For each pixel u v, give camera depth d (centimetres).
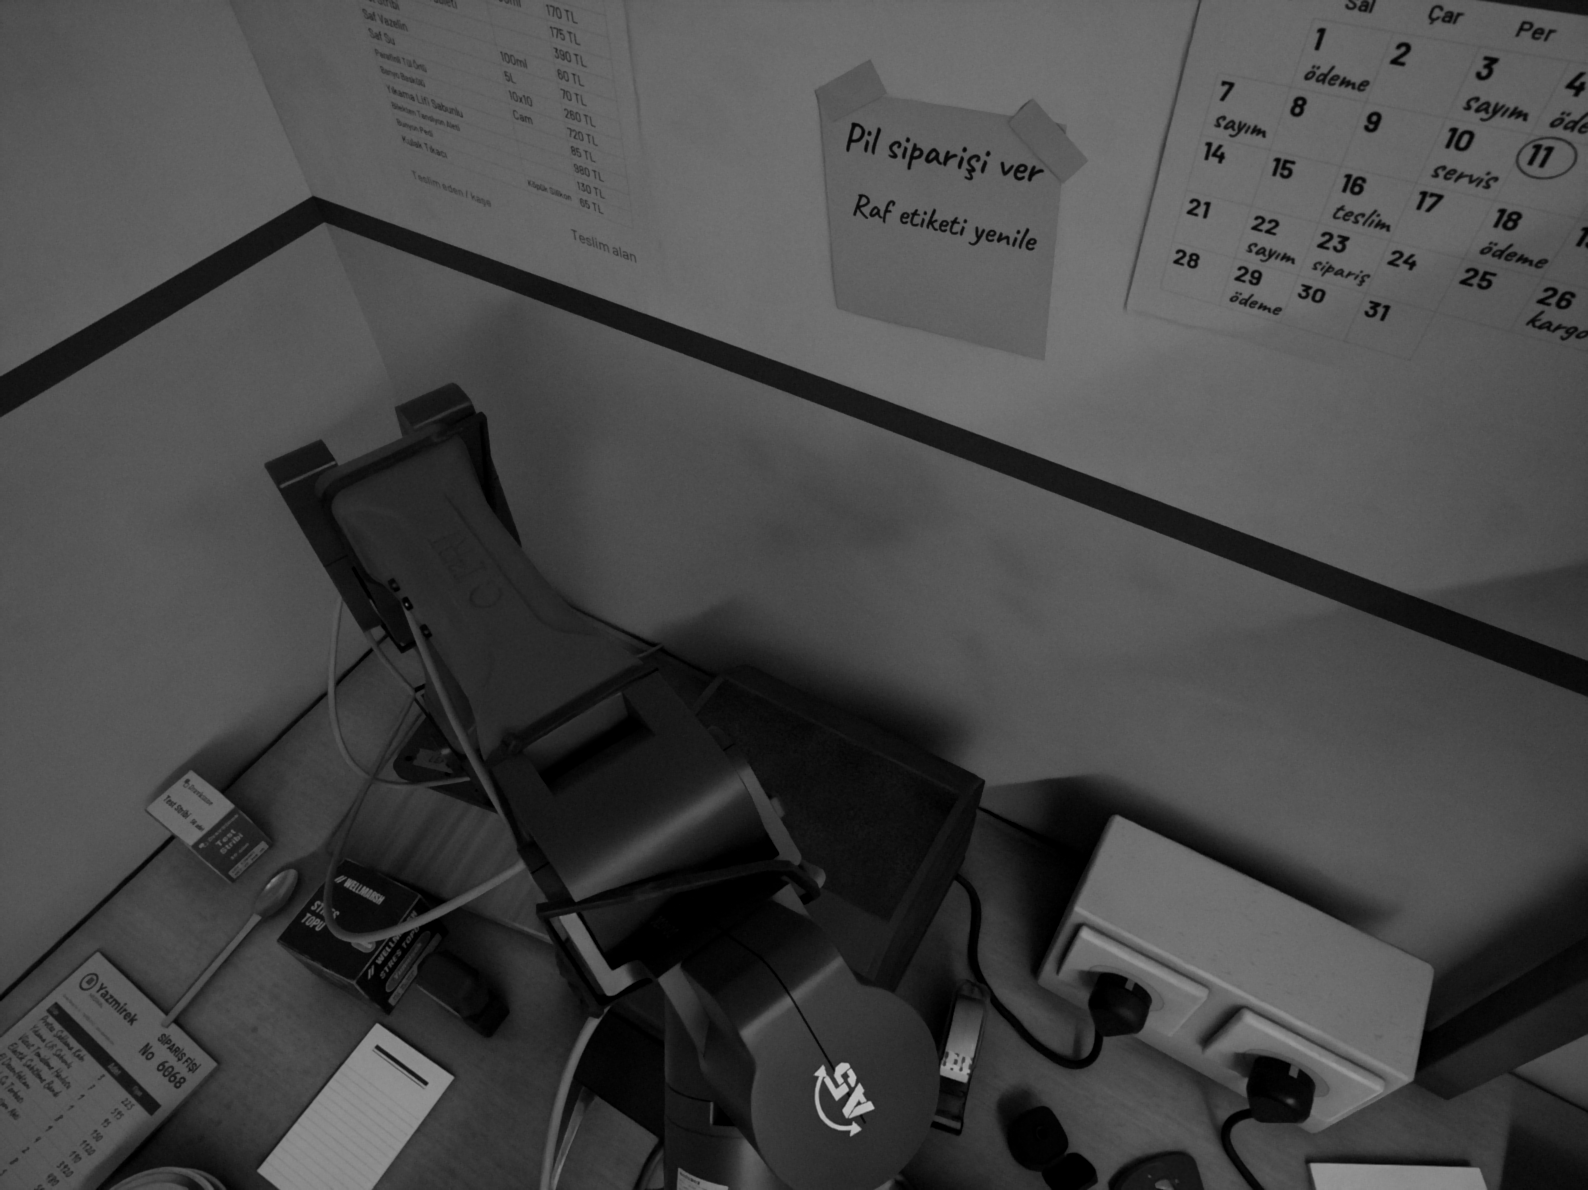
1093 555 58.2
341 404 83.8
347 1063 71.8
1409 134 35.3
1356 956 61.5
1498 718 51.1
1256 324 43.2
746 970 27.8
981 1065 71.7
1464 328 38.9
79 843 78.4
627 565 88.3
